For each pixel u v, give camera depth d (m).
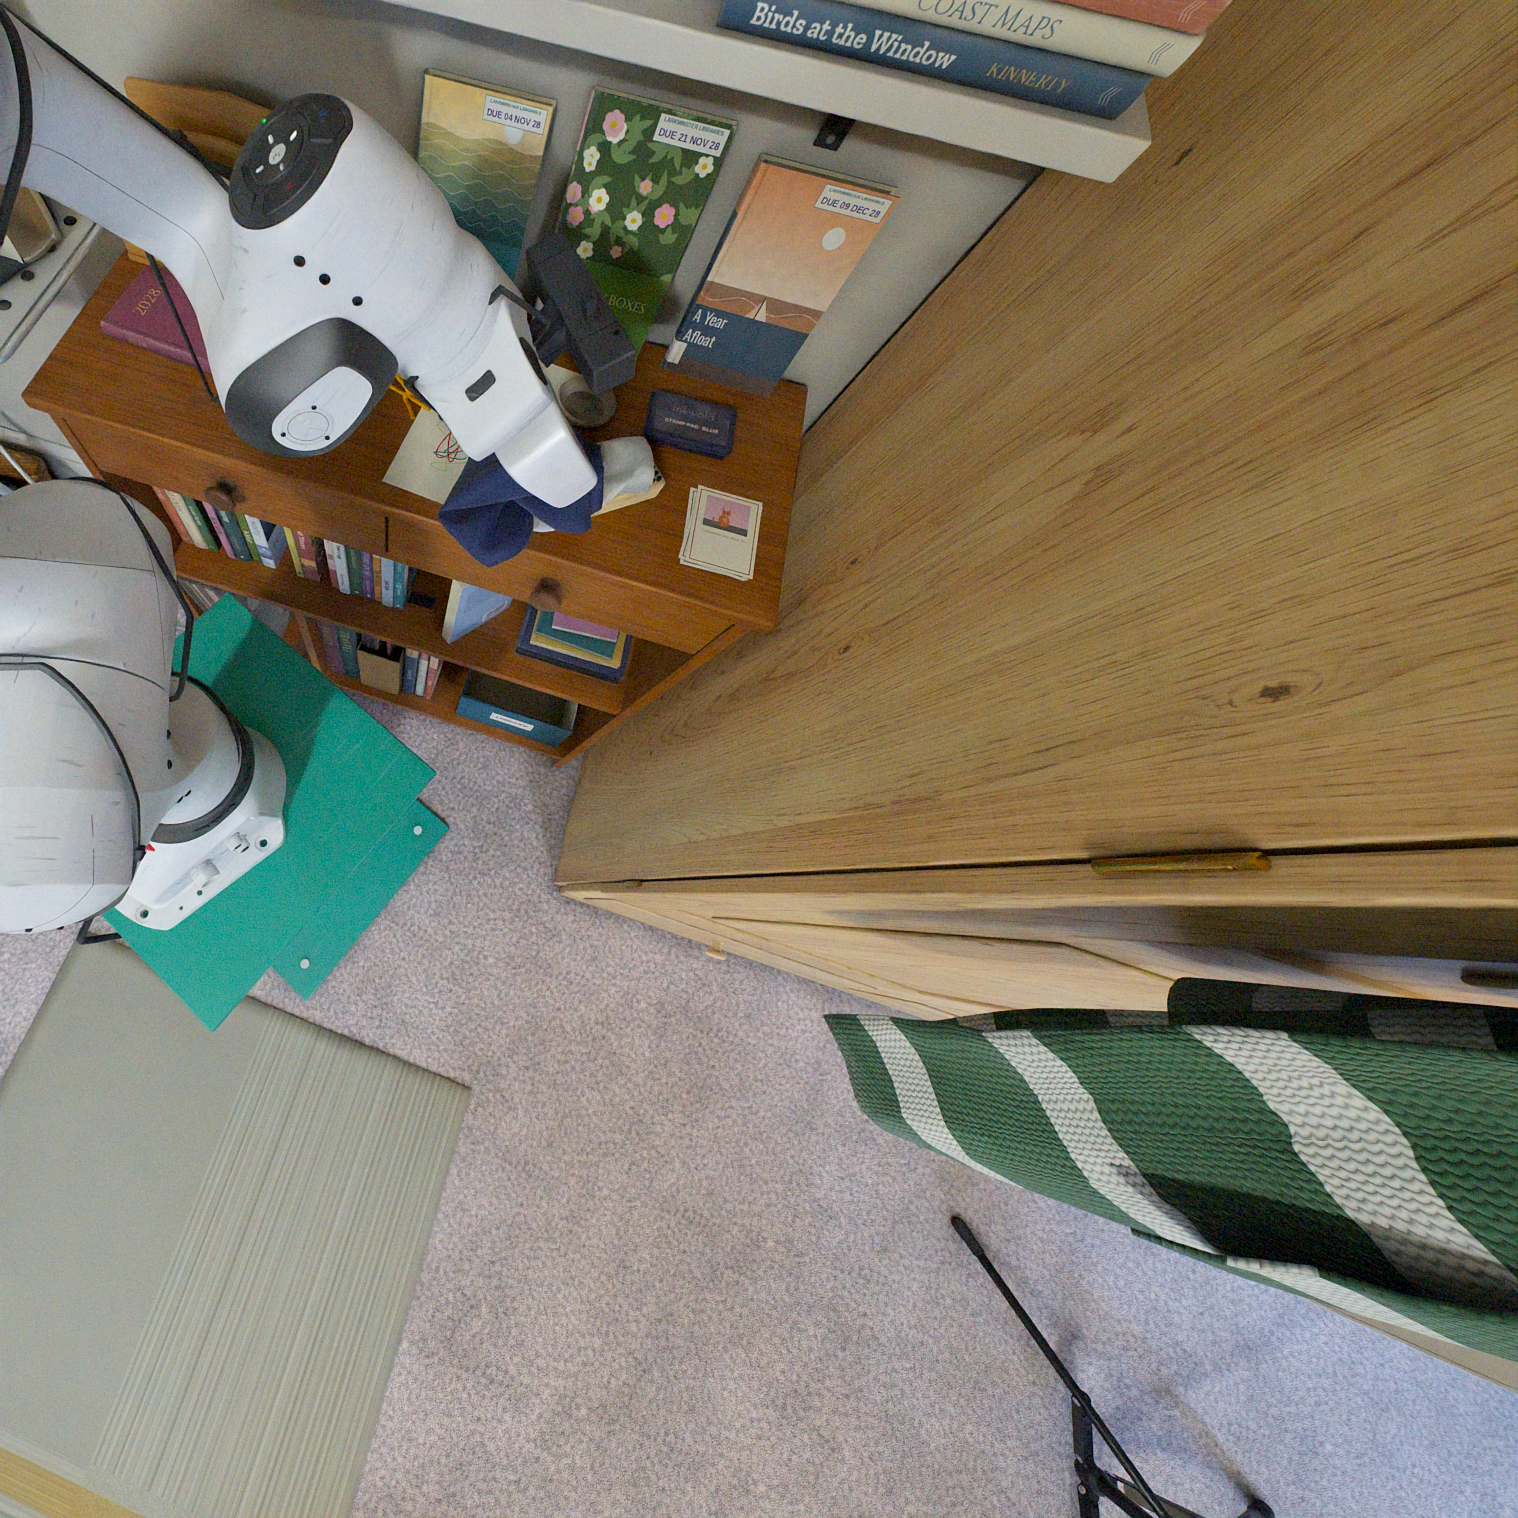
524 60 0.553
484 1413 1.020
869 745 0.484
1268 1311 1.116
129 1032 1.177
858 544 0.588
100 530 0.330
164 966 0.600
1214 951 0.313
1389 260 0.263
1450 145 0.255
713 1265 1.101
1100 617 0.336
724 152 0.553
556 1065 1.195
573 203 0.617
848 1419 1.039
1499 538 0.210
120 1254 1.065
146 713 0.329
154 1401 1.004
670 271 0.640
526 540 0.611
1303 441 0.272
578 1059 1.200
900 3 0.334
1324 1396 1.078
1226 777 0.262
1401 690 0.221
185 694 0.456
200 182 0.355
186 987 0.595
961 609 0.436
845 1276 1.104
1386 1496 1.037
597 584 0.668
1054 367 0.423
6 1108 1.128
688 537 0.645
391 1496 0.982
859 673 0.525
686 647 0.736
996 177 0.525
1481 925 0.205
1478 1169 0.191
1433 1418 1.075
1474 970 0.251
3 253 0.692
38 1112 1.128
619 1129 1.164
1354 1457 1.052
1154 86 0.415
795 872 0.531
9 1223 1.072
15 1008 1.185
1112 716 0.314
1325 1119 0.220
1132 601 0.323
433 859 1.314
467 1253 1.091
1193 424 0.321
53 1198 1.087
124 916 0.613
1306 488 0.266
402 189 0.295
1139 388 0.357
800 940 0.766
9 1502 0.957
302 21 0.579
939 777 0.408
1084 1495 0.977
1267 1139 0.235
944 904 0.394
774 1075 1.206
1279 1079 0.226
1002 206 0.541
